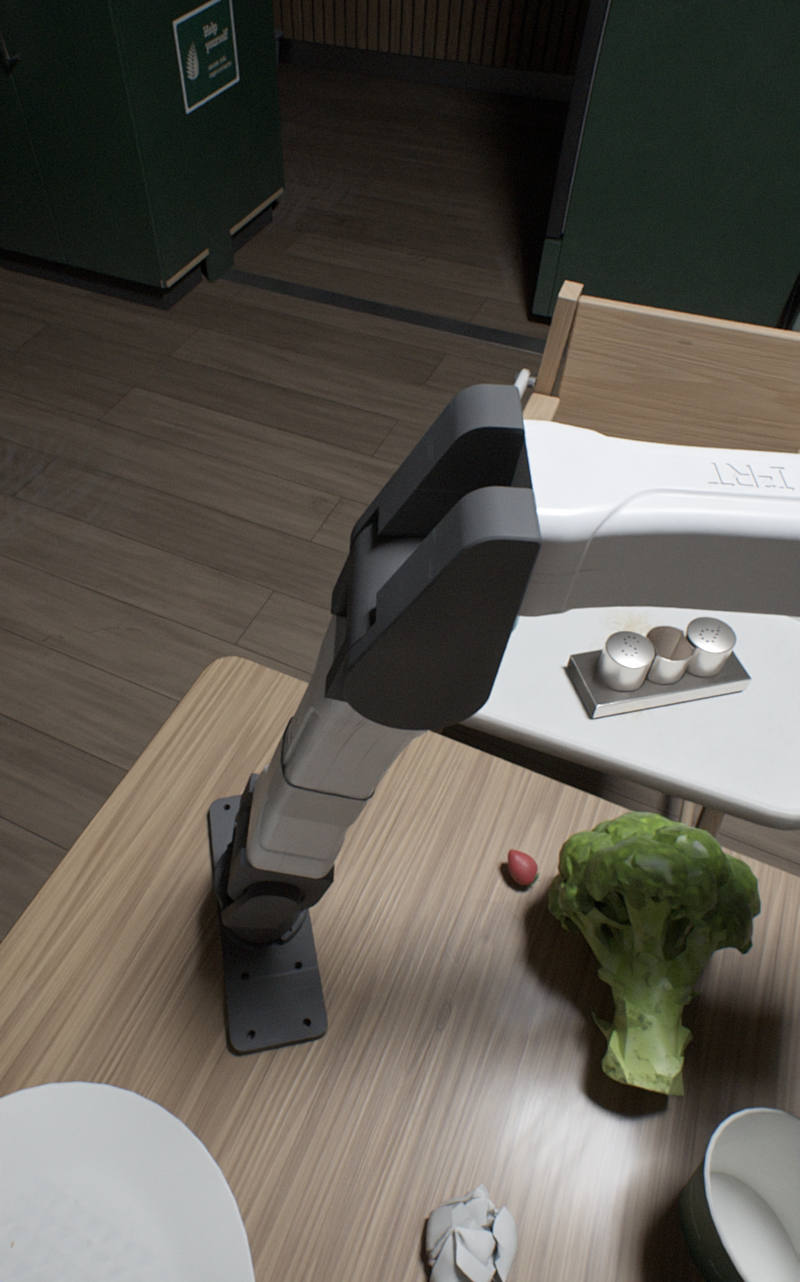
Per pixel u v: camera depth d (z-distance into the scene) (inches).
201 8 92.41
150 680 68.73
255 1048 23.12
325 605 73.69
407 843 27.32
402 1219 20.97
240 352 100.40
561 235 93.51
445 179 130.62
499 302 106.40
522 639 32.95
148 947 25.37
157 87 89.90
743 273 87.36
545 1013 23.93
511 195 126.35
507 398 12.91
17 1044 23.72
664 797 60.88
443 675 13.29
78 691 68.18
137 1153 21.57
